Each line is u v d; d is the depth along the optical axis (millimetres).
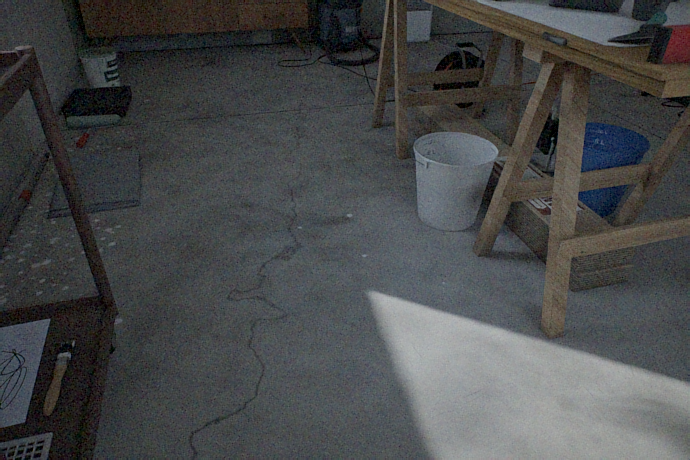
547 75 1171
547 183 1490
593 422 1107
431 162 1604
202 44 3880
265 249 1650
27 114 2198
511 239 1709
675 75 733
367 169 2150
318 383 1192
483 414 1123
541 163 2212
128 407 1131
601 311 1410
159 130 2498
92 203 1850
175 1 3314
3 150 1899
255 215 1828
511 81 2264
